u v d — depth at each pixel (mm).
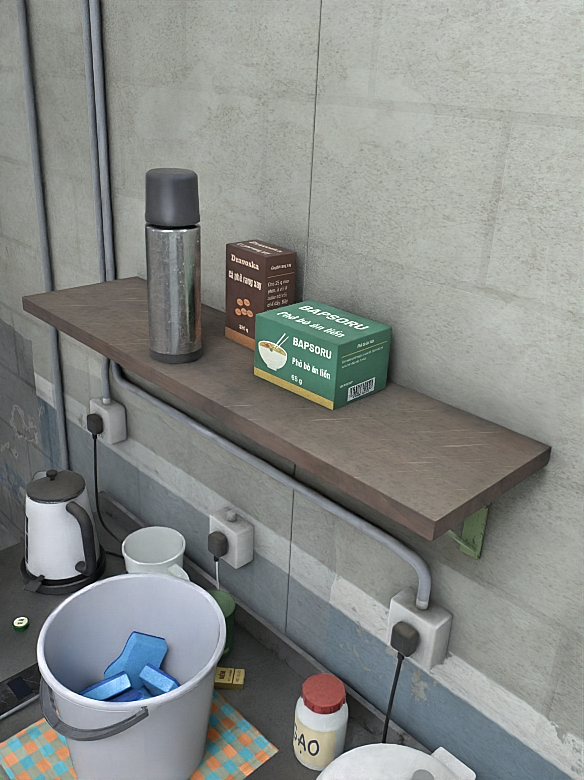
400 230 940
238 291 1087
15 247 1816
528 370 857
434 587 1062
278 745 1202
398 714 1198
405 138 898
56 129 1515
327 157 997
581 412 822
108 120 1365
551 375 837
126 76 1287
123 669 1203
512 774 1046
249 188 1129
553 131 762
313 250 1063
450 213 879
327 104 973
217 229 1213
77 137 1463
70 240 1597
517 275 835
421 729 1166
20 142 1649
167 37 1178
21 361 1980
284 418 892
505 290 852
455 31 813
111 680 1111
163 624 1236
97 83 1327
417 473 786
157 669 1201
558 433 850
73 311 1220
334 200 1008
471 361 912
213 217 1212
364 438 854
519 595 953
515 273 837
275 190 1088
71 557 1499
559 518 879
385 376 980
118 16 1259
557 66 742
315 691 1138
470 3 792
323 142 996
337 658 1281
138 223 1382
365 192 965
